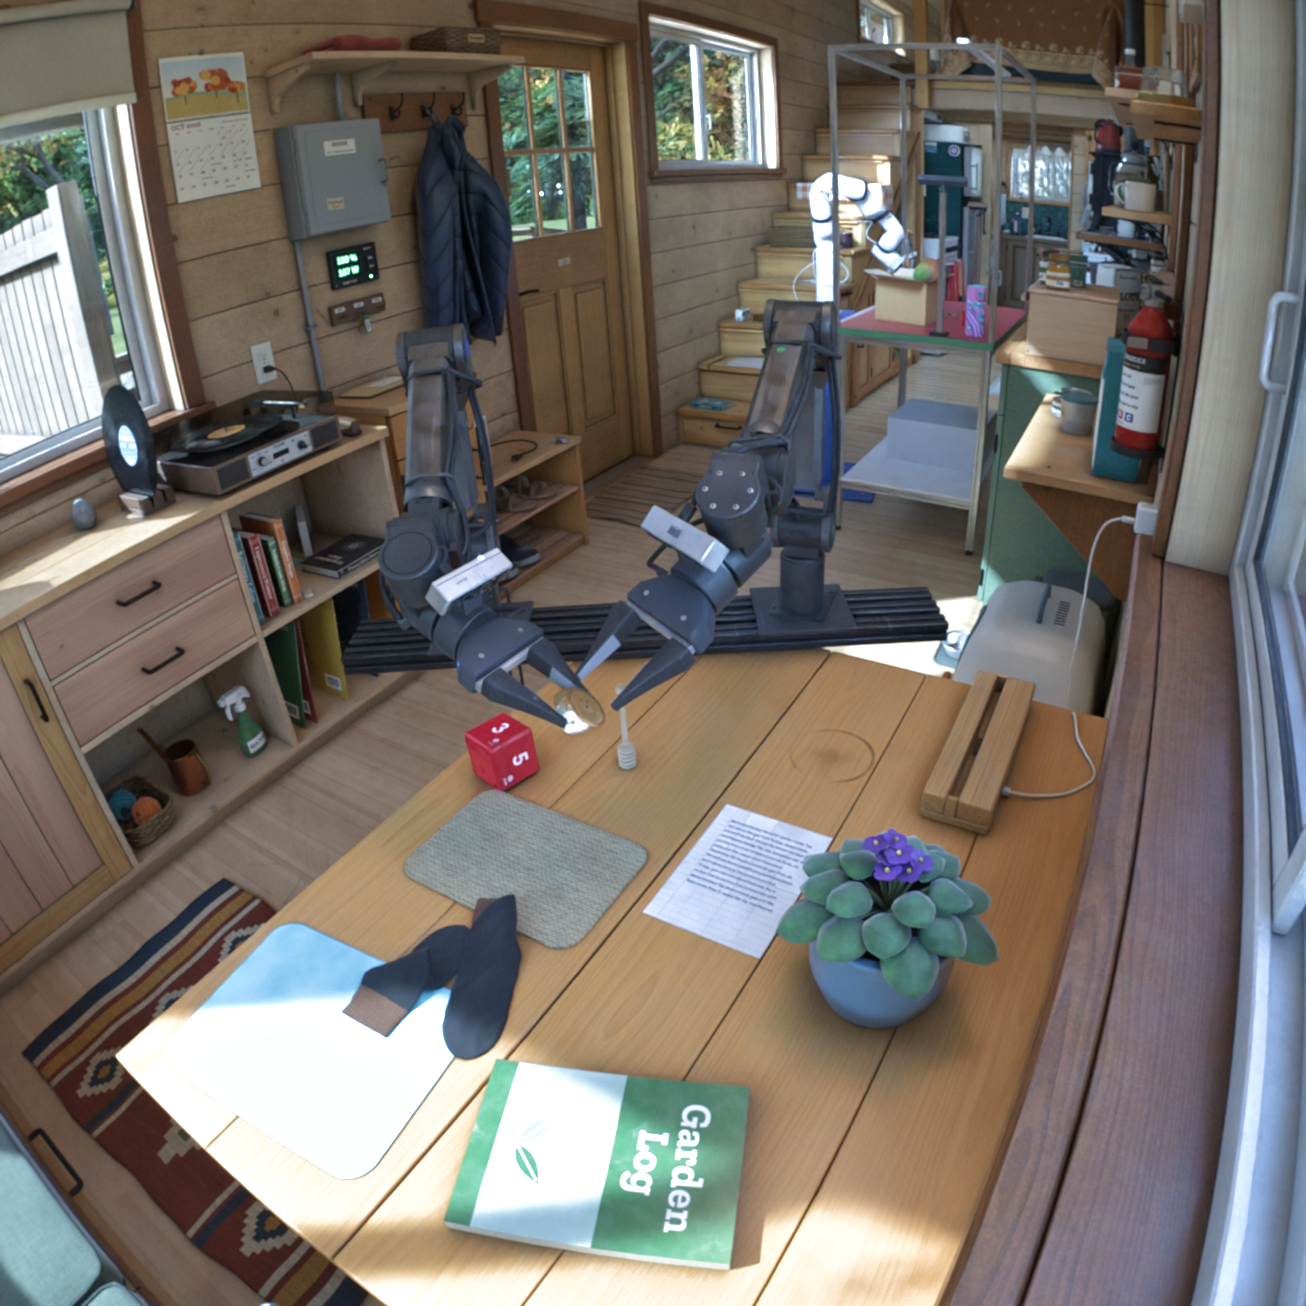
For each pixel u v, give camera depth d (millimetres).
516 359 3197
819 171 4949
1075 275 2101
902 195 3364
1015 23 4255
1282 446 745
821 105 5022
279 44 1915
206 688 2363
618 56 3237
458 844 904
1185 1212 333
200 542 1813
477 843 904
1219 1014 431
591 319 3740
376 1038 696
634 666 1193
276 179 2090
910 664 2531
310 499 2514
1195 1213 331
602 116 3378
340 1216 551
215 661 1926
